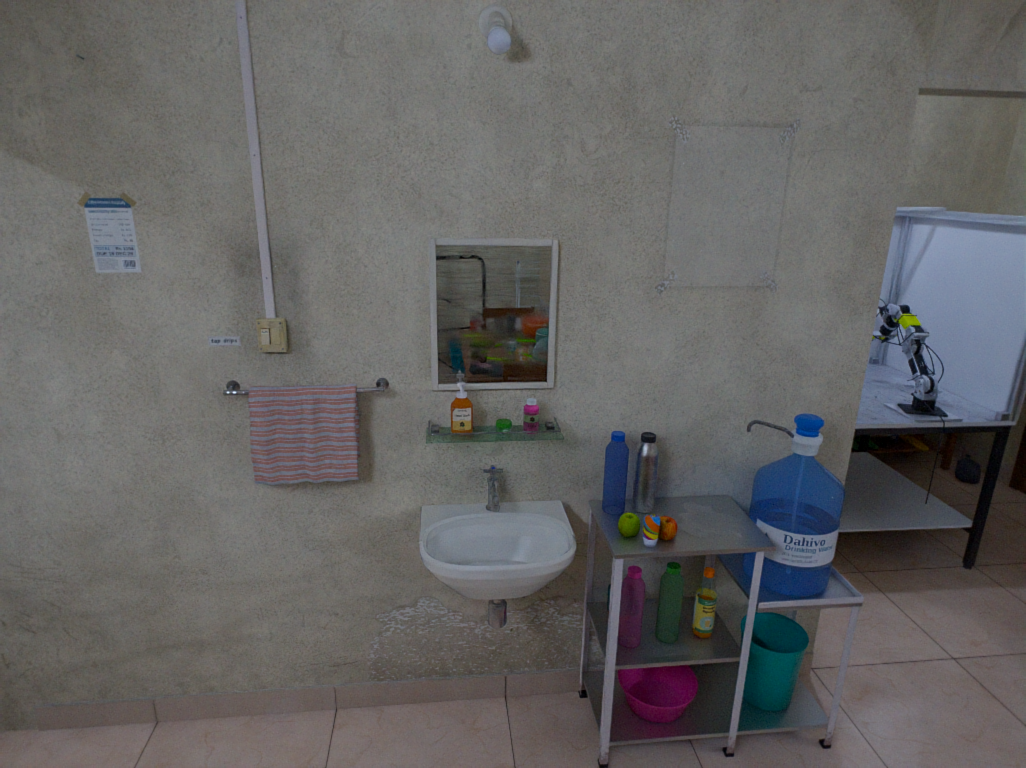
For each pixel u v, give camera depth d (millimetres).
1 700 2191
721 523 2061
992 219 3093
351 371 1983
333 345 1952
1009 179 4135
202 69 1695
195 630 2193
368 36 1714
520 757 2163
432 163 1828
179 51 1677
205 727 2259
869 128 1935
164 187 1769
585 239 1941
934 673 2565
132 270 1824
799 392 2176
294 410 1919
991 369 3148
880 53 1873
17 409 1905
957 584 3138
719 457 2217
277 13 1675
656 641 2123
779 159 1933
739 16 1801
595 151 1867
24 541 2030
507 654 2366
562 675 2411
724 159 1915
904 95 1917
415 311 1949
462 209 1875
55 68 1657
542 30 1757
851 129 1930
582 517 2228
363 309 1930
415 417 2051
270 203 1812
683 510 2138
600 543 2268
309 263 1873
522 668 2393
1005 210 4168
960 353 3337
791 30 1827
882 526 3197
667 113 1858
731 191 1946
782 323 2094
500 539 2096
